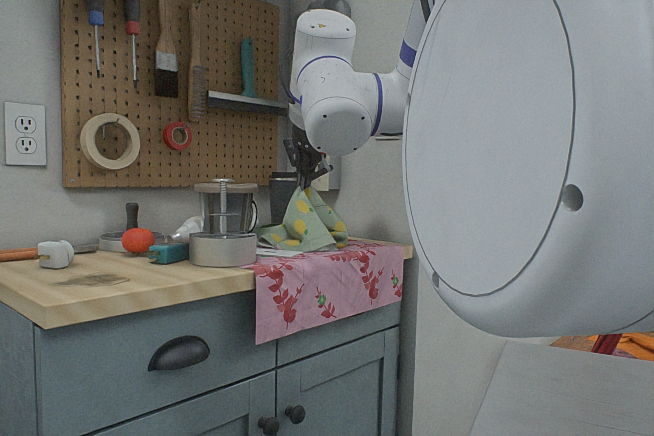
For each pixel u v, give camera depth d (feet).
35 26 3.139
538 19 0.507
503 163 0.569
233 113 4.224
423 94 0.786
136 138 3.458
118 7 3.449
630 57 0.418
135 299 2.216
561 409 1.288
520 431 1.173
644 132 0.417
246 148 4.351
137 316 2.321
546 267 0.497
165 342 2.437
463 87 0.661
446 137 0.709
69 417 2.126
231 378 2.751
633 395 1.377
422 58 0.790
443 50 0.718
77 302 2.033
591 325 0.548
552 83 0.487
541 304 0.519
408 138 0.846
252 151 4.401
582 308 0.504
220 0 4.043
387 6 3.945
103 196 3.540
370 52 4.078
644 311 0.529
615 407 1.303
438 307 4.143
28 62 3.127
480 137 0.619
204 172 4.061
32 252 2.879
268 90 4.479
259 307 2.721
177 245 2.904
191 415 2.579
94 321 2.175
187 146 3.762
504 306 0.569
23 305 2.111
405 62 2.507
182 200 4.004
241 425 2.863
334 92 2.432
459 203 0.671
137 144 3.465
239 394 2.802
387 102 2.553
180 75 3.838
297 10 4.606
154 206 3.832
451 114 0.694
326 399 3.392
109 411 2.255
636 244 0.451
